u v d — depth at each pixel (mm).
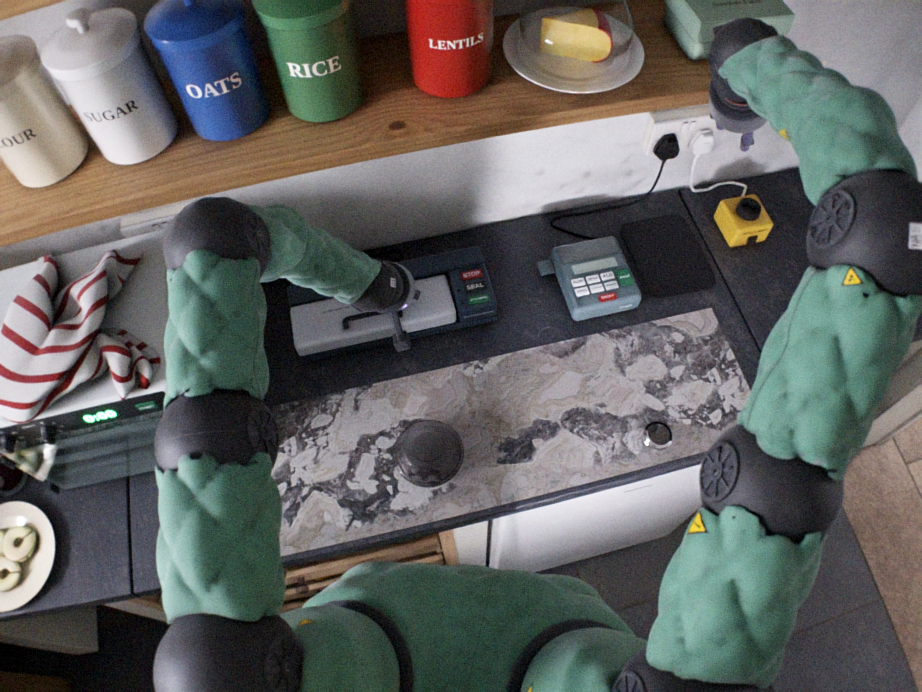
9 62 668
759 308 1281
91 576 1040
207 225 568
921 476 2017
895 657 1749
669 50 906
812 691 1719
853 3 1056
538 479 1119
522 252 1349
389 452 1145
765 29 631
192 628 461
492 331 1261
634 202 1370
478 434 1160
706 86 868
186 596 468
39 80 702
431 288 1230
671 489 1329
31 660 1767
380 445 1151
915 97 1324
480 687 619
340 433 1163
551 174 1301
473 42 783
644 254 1340
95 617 1825
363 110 846
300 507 1099
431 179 1232
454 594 681
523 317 1275
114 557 1056
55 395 863
